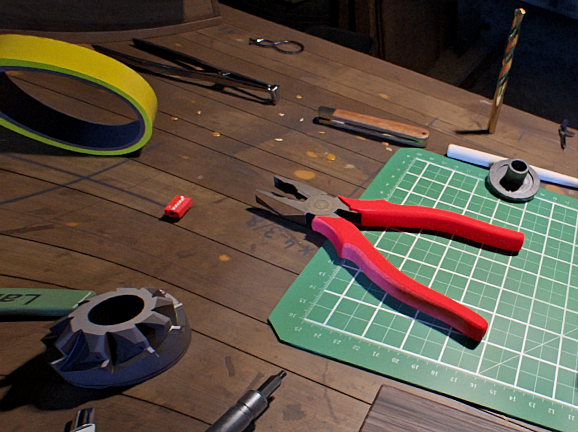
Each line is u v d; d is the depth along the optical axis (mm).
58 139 344
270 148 410
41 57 318
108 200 328
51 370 245
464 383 287
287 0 1897
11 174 329
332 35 1824
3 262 283
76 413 229
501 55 2997
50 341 237
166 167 364
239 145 404
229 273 307
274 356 273
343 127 456
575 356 321
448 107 539
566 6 3898
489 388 289
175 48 494
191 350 264
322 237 349
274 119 443
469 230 372
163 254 305
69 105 390
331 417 256
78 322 230
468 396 281
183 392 246
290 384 263
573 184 472
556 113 2579
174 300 264
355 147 441
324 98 491
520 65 2951
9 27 427
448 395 280
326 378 271
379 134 452
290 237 342
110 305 243
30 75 406
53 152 350
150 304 242
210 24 546
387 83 546
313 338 285
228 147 398
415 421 214
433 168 442
